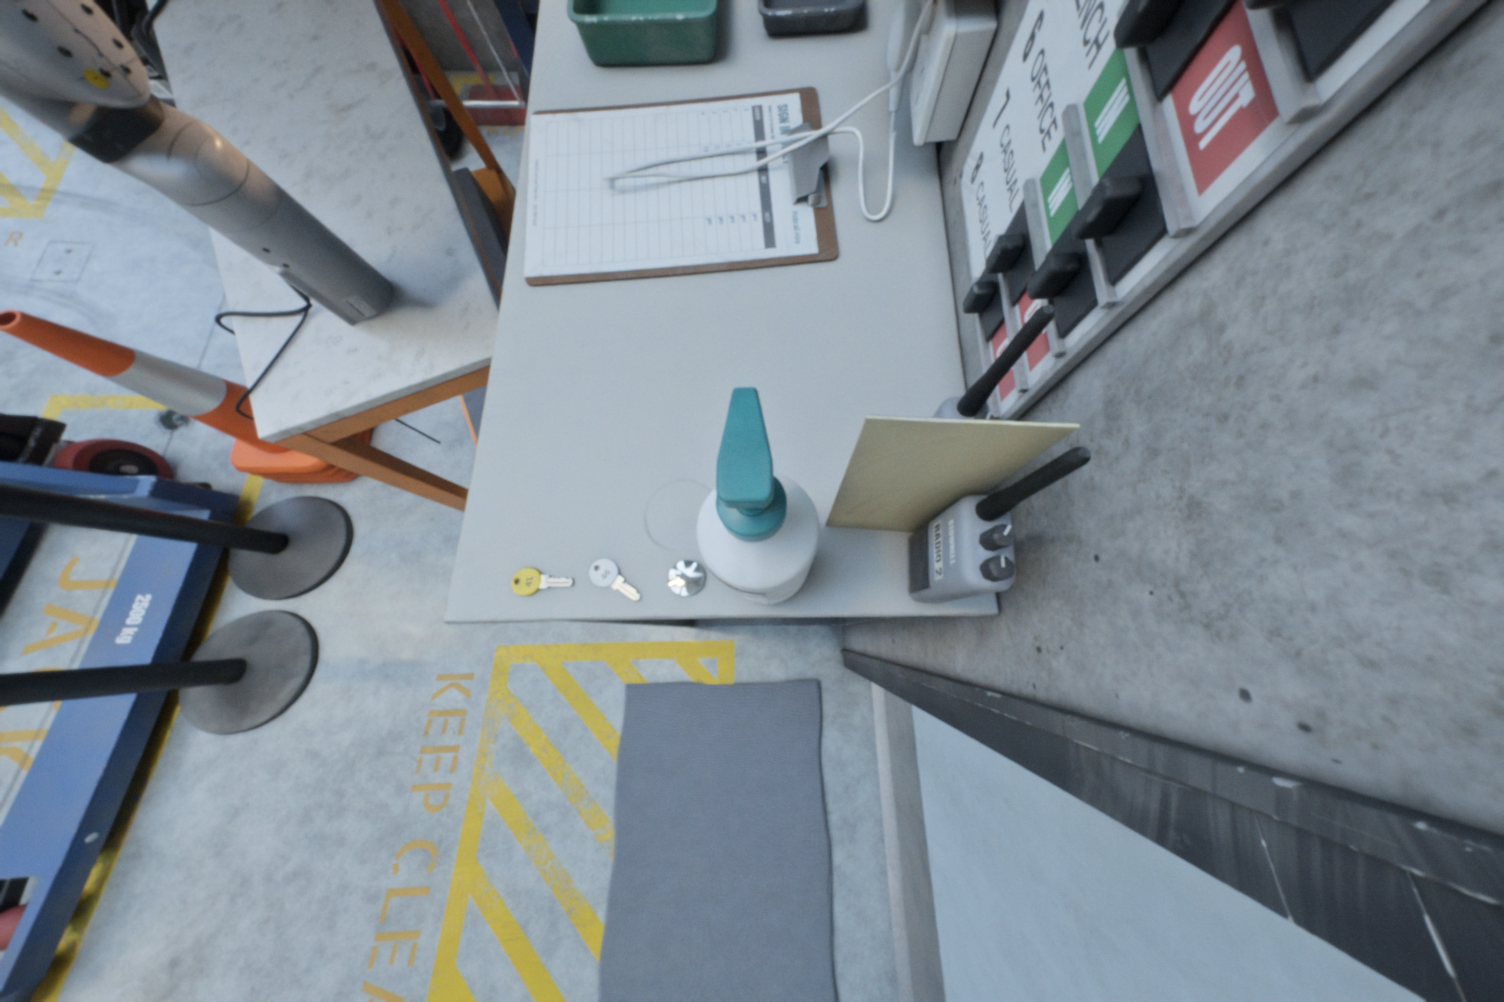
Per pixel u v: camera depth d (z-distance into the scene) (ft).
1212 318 0.579
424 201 2.439
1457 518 0.392
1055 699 0.902
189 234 5.480
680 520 1.188
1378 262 0.437
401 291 2.287
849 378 1.288
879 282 1.374
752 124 1.550
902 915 3.421
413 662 4.073
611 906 3.490
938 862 2.590
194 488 4.146
